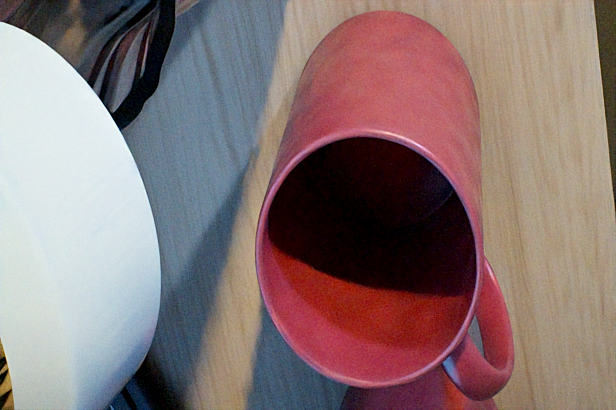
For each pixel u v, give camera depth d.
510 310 0.470
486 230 0.457
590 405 0.481
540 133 0.438
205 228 0.477
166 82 0.454
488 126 0.440
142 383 0.499
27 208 0.156
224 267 0.483
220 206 0.472
